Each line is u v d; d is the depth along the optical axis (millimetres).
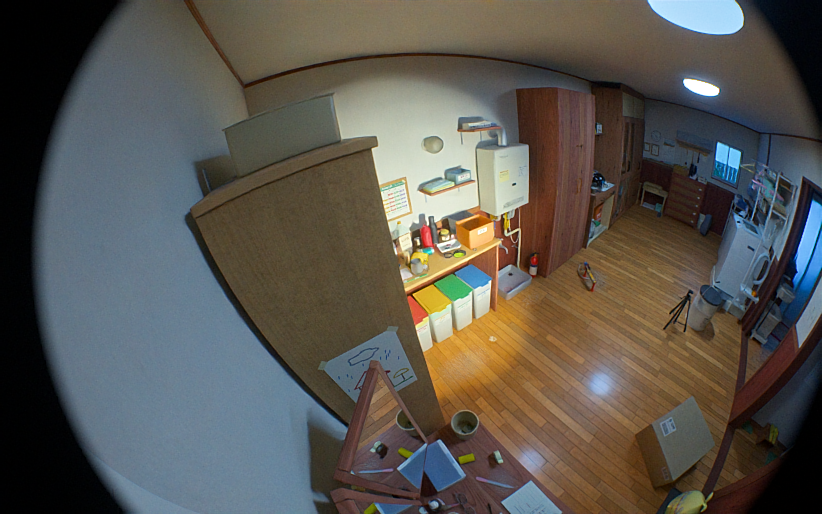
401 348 609
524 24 867
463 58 1610
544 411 1494
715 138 2166
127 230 103
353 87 1321
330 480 295
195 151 305
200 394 147
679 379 1253
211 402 158
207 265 288
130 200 110
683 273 2275
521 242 2915
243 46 507
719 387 939
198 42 246
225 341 260
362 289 477
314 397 538
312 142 392
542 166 2204
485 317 2428
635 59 1046
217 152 445
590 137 2222
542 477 1065
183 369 139
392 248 479
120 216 92
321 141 401
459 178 1899
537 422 1433
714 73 538
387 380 421
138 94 91
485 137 2065
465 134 1942
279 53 741
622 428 1162
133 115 94
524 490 607
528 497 577
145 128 127
